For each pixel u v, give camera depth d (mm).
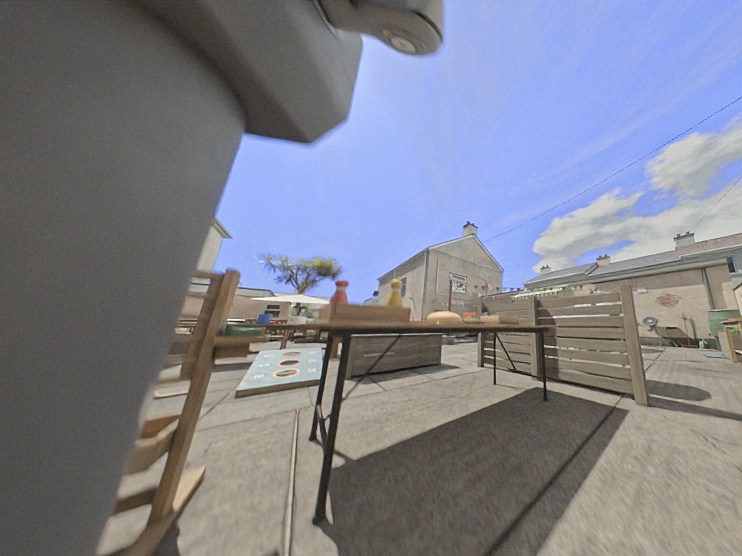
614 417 1144
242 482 656
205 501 584
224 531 501
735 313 4259
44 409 117
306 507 568
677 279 5483
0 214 109
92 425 133
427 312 9018
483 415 1163
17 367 111
